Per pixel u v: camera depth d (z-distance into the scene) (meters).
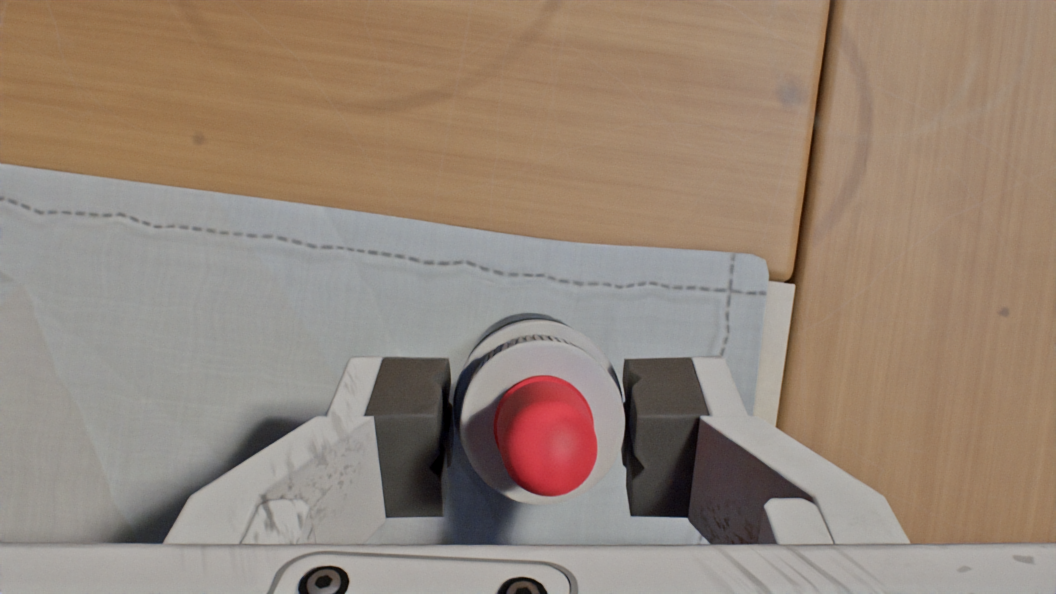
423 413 0.103
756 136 0.167
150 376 0.162
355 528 0.104
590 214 0.166
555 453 0.083
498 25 0.164
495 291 0.165
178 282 0.162
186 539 0.081
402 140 0.164
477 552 0.070
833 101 0.167
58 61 0.161
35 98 0.161
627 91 0.166
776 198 0.167
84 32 0.161
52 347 0.161
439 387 0.108
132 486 0.162
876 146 0.168
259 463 0.092
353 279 0.163
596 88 0.165
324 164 0.163
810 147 0.170
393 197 0.164
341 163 0.163
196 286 0.162
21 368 0.161
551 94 0.165
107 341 0.162
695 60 0.166
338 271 0.163
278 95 0.163
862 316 0.168
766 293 0.167
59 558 0.069
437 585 0.066
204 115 0.162
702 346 0.167
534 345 0.103
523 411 0.086
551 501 0.103
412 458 0.106
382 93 0.164
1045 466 0.170
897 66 0.168
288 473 0.090
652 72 0.166
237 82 0.162
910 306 0.169
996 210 0.169
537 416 0.085
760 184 0.167
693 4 0.166
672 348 0.166
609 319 0.166
